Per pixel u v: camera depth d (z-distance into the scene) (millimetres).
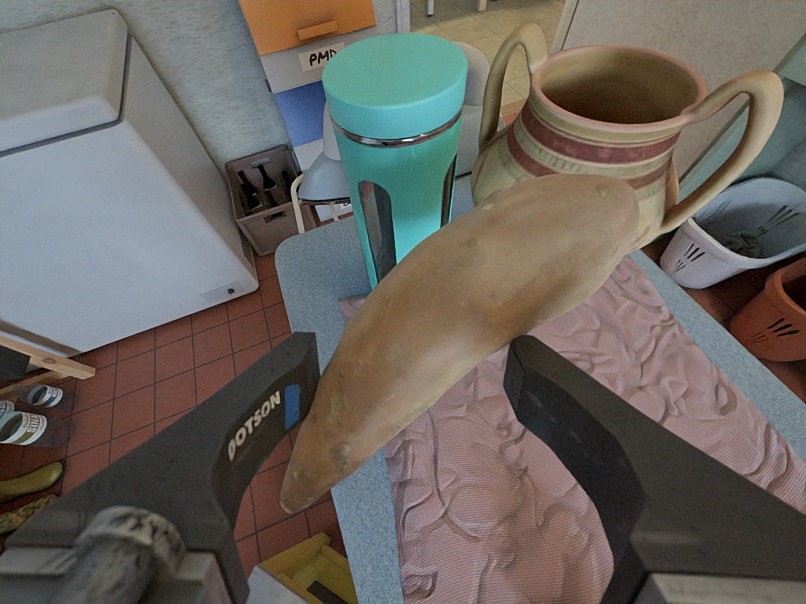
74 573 50
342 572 791
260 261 1508
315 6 957
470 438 265
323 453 113
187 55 1179
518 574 220
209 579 61
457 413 276
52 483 1076
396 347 111
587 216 115
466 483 249
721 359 281
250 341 1299
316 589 742
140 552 55
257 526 978
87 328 1195
